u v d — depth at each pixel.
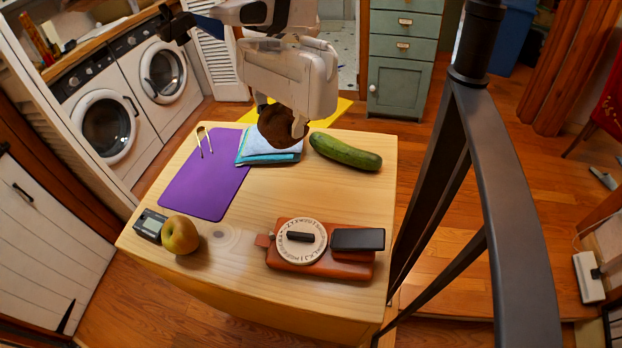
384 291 0.366
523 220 0.137
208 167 0.563
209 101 2.044
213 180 0.536
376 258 0.402
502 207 0.145
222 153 0.590
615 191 0.766
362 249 0.344
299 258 0.369
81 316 0.893
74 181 0.882
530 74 2.115
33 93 0.504
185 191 0.521
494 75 2.075
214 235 0.450
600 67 1.071
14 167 0.599
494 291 0.117
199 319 0.934
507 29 1.710
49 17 0.988
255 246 0.432
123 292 1.005
